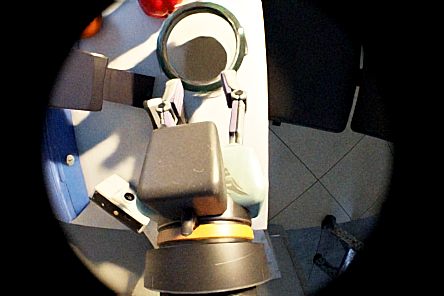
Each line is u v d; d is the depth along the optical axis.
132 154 0.295
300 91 0.487
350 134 0.966
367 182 1.045
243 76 0.250
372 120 0.408
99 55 0.165
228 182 0.058
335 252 1.229
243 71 0.248
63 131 0.258
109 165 0.304
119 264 0.667
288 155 1.026
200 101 0.264
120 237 0.715
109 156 0.299
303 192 1.091
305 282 0.701
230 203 0.055
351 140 0.976
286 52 0.469
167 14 0.213
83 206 0.304
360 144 0.978
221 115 0.268
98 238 0.577
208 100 0.263
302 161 1.031
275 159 1.038
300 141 0.998
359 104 0.463
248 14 0.225
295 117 0.521
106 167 0.306
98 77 0.173
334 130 0.531
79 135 0.292
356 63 0.458
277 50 0.468
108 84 0.199
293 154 1.023
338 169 1.032
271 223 1.167
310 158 1.023
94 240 0.553
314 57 0.470
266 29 0.453
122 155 0.297
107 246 0.618
